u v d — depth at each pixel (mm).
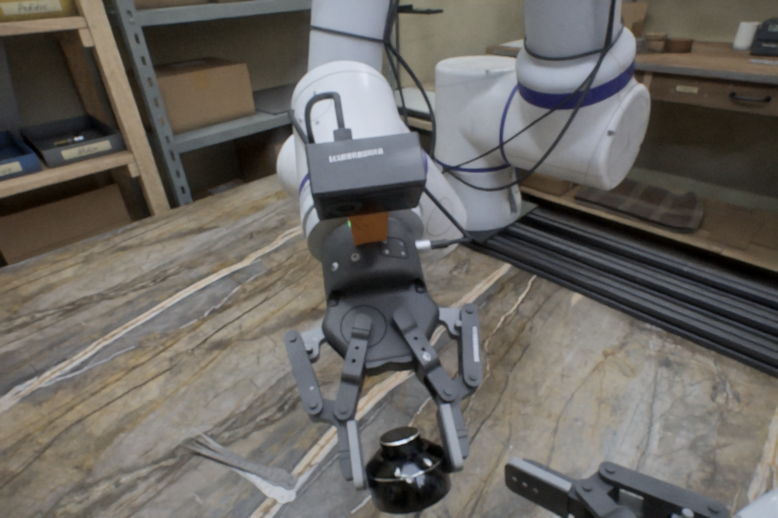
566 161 689
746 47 1989
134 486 501
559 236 899
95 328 731
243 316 742
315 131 372
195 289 811
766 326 639
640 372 611
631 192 2406
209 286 817
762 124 2230
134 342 699
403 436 277
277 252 907
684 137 2491
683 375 604
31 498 494
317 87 395
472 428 547
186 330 718
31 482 510
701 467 495
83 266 890
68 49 1306
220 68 1362
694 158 2496
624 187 2438
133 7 1086
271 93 1721
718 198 2490
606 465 255
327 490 489
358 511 469
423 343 302
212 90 1367
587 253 813
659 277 739
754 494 468
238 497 486
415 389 601
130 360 667
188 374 639
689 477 486
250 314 746
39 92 1332
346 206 271
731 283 717
